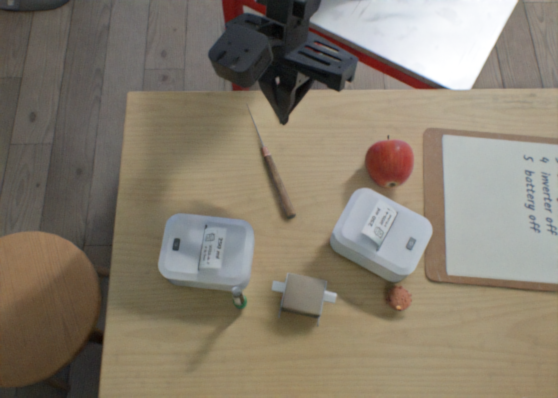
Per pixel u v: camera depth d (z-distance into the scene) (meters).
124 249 0.674
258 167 0.718
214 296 0.655
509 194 0.706
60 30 1.848
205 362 0.627
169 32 1.854
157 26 1.862
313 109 0.752
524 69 1.827
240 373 0.623
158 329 0.639
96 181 1.648
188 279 0.614
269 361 0.628
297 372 0.625
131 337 0.635
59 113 1.731
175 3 1.899
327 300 0.639
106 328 0.639
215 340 0.636
